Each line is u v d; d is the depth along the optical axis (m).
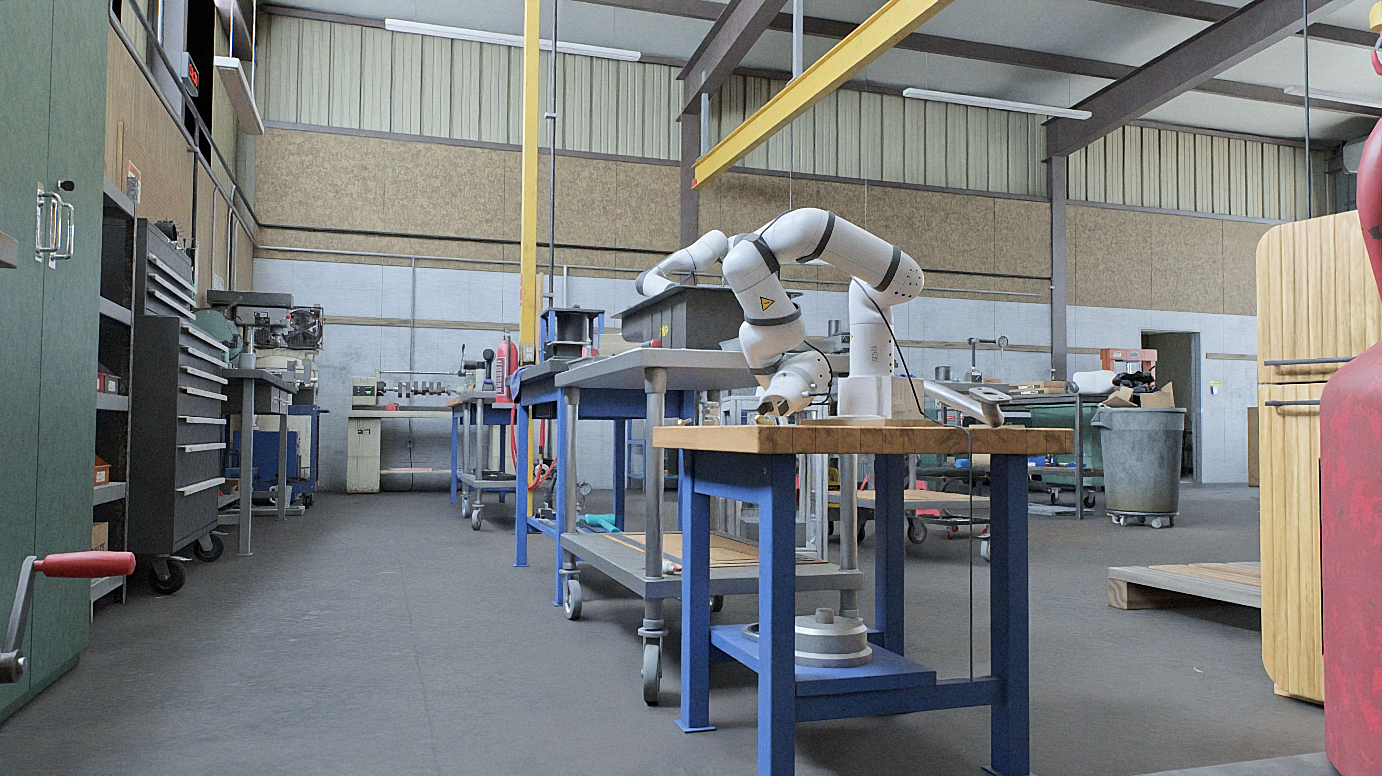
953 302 11.878
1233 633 2.988
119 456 3.374
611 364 2.452
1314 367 2.171
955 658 2.621
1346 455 0.352
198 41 7.552
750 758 1.799
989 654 2.673
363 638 2.811
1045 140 12.620
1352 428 0.348
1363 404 0.342
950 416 9.934
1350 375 0.356
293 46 9.838
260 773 1.699
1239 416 13.197
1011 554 1.712
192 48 7.320
